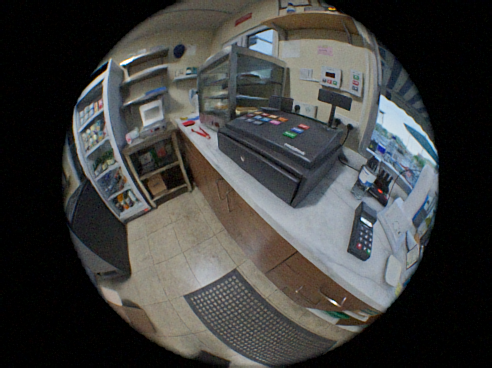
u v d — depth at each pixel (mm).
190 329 267
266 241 421
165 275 658
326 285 214
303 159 249
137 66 466
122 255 516
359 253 154
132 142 794
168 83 971
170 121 1317
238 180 373
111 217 615
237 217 582
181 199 1420
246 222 507
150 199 1123
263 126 377
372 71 157
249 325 411
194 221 1197
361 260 152
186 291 598
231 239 1081
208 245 1004
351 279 124
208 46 905
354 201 308
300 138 302
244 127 390
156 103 822
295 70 519
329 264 171
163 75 849
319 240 220
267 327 387
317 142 282
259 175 336
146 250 787
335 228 240
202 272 783
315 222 259
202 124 923
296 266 316
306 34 272
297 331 296
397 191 269
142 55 333
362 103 325
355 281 115
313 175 250
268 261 508
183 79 1041
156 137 875
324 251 197
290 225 256
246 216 476
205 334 263
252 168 351
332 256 184
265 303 591
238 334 320
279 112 467
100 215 417
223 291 664
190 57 900
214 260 893
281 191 288
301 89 571
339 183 382
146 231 962
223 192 601
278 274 484
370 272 113
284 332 313
